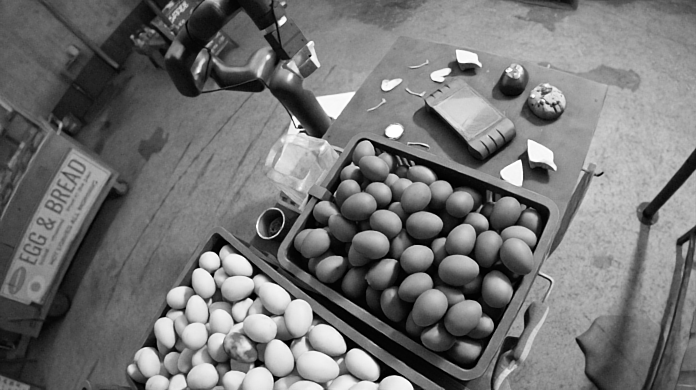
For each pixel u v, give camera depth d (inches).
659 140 52.32
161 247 82.88
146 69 139.54
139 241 87.32
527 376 45.32
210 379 19.12
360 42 90.96
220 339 20.44
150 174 98.98
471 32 79.41
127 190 100.09
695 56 55.52
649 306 42.58
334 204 24.00
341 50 92.04
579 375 42.55
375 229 20.67
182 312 24.79
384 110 36.23
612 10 68.45
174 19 94.80
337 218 22.23
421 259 18.99
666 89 55.52
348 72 86.86
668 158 50.40
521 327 48.88
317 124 44.39
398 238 20.65
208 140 94.86
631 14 66.06
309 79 90.91
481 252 18.47
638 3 66.72
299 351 19.74
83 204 85.30
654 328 40.20
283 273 27.26
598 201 52.59
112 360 72.65
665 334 39.77
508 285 17.34
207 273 24.32
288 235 24.21
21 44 109.20
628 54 61.98
